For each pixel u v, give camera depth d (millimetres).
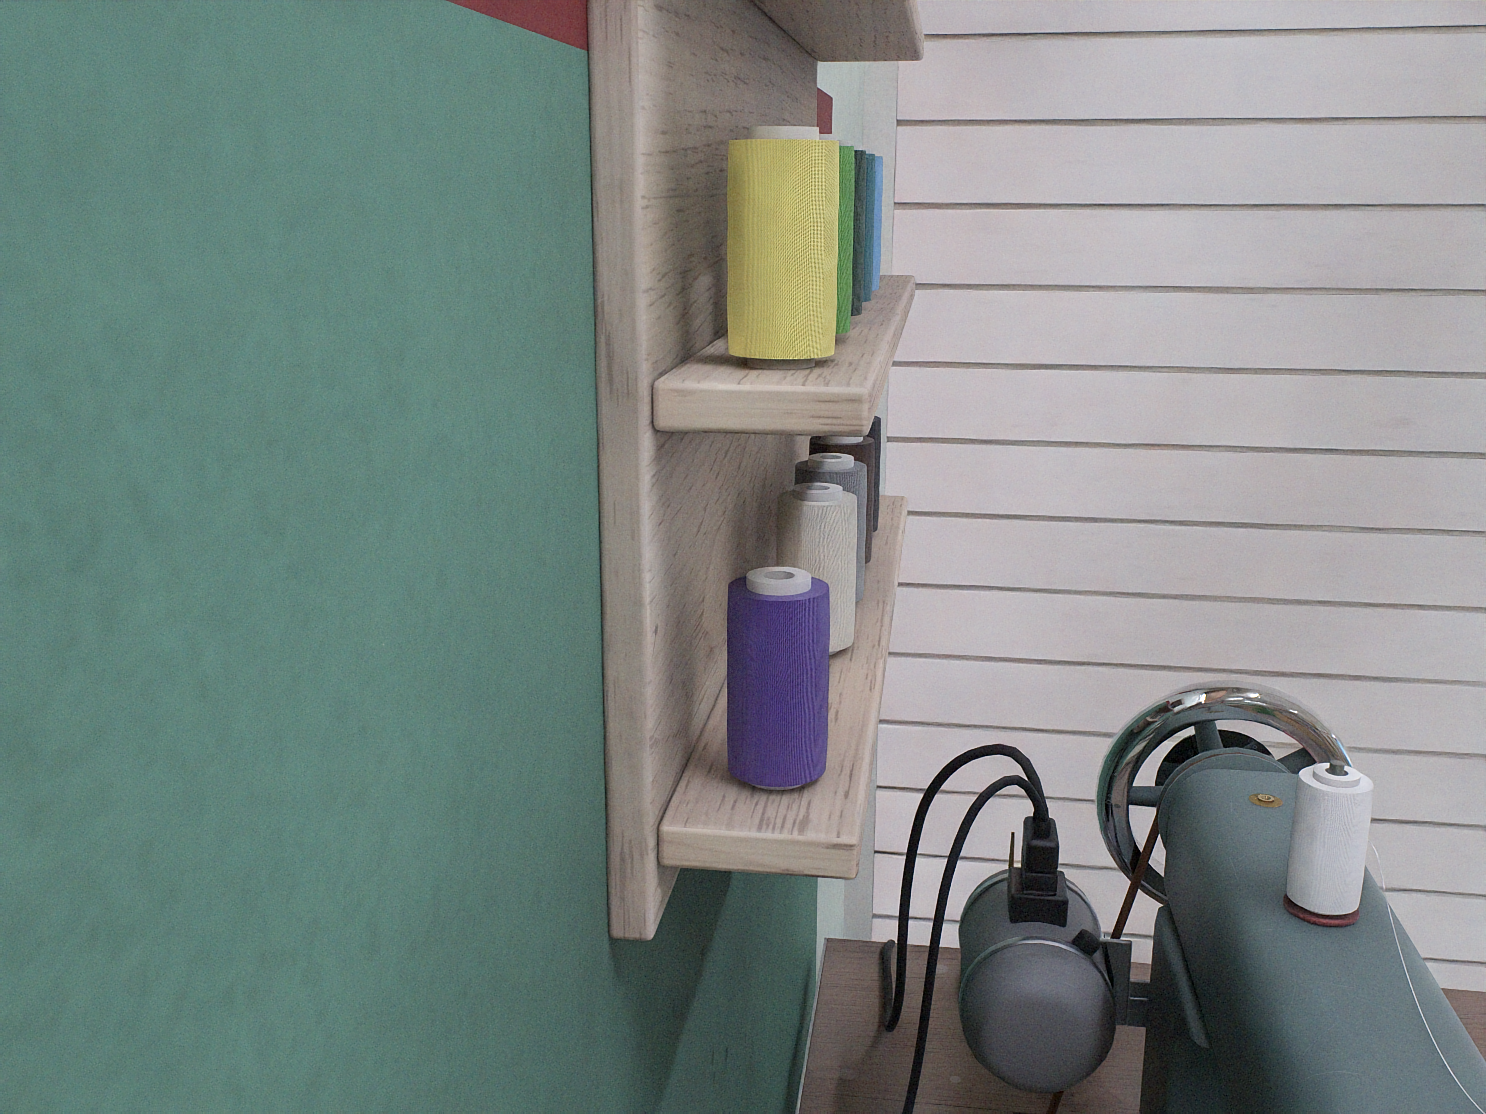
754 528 510
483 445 241
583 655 316
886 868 2140
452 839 234
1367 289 1848
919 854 2139
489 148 238
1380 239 1820
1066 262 1880
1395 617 1938
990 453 1959
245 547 160
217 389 153
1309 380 1875
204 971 155
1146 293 1877
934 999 915
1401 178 1798
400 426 204
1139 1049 865
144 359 139
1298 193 1820
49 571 125
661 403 320
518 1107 279
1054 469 1952
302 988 180
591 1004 338
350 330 186
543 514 279
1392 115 1782
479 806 247
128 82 134
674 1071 457
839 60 657
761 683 355
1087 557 1976
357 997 197
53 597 126
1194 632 1982
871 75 1856
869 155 482
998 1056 656
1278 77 1789
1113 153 1838
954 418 1953
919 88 1851
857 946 978
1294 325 1861
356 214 186
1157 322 1884
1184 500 1938
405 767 212
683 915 462
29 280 121
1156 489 1939
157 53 139
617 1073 370
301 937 179
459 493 230
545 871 292
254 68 158
